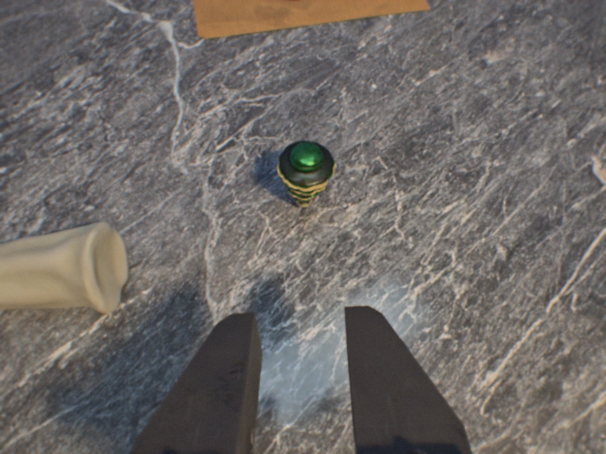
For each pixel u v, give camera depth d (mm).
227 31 436
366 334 186
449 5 462
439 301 337
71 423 296
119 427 296
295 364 315
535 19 458
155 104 401
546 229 363
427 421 154
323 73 421
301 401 306
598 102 418
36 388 304
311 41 436
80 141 383
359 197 370
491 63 432
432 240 356
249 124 395
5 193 361
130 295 331
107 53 423
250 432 173
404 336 325
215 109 400
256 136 390
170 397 169
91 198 362
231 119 397
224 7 449
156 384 307
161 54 424
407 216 364
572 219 368
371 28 446
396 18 452
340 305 333
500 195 374
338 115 402
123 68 416
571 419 306
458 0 466
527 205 371
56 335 318
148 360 313
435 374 316
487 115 407
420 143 393
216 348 186
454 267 348
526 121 406
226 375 175
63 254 284
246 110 401
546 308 337
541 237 360
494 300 338
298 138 391
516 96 417
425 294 338
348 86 415
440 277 344
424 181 377
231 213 360
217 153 382
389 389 165
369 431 152
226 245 349
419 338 325
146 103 401
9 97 399
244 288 336
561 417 306
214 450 151
